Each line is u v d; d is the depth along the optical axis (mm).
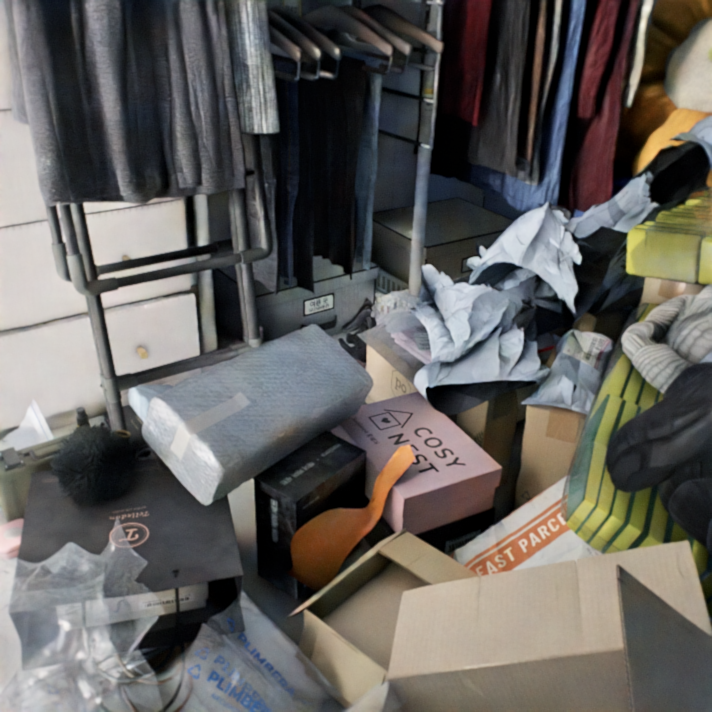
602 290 1459
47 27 1086
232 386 1170
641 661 654
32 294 1422
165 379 1646
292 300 1887
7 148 1292
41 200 1359
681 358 1147
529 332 1408
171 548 1036
